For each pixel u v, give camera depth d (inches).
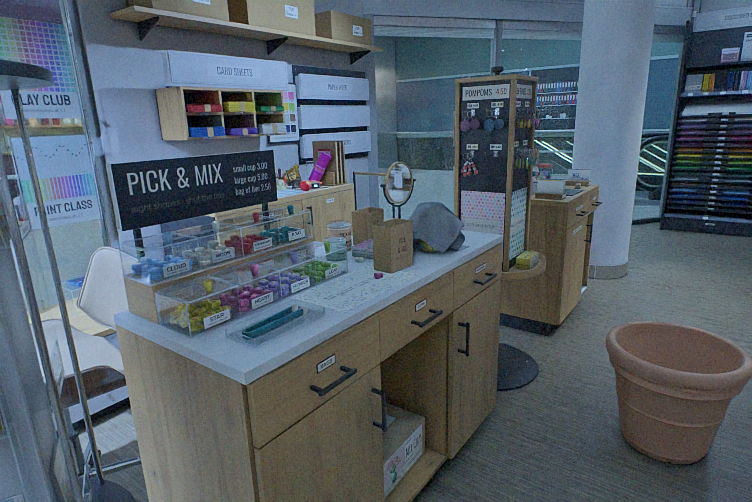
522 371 99.72
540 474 71.93
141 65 107.54
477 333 71.90
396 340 53.08
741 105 198.36
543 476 71.52
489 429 82.67
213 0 109.42
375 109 175.48
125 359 49.05
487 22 182.31
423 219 64.13
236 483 40.84
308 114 148.14
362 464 50.81
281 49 139.12
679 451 71.74
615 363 74.45
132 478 73.85
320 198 126.52
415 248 69.27
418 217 63.62
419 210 64.36
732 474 70.70
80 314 93.38
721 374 65.45
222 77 112.25
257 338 41.81
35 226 93.48
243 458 39.13
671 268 164.01
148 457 51.44
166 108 109.33
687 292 141.93
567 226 108.27
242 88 117.37
